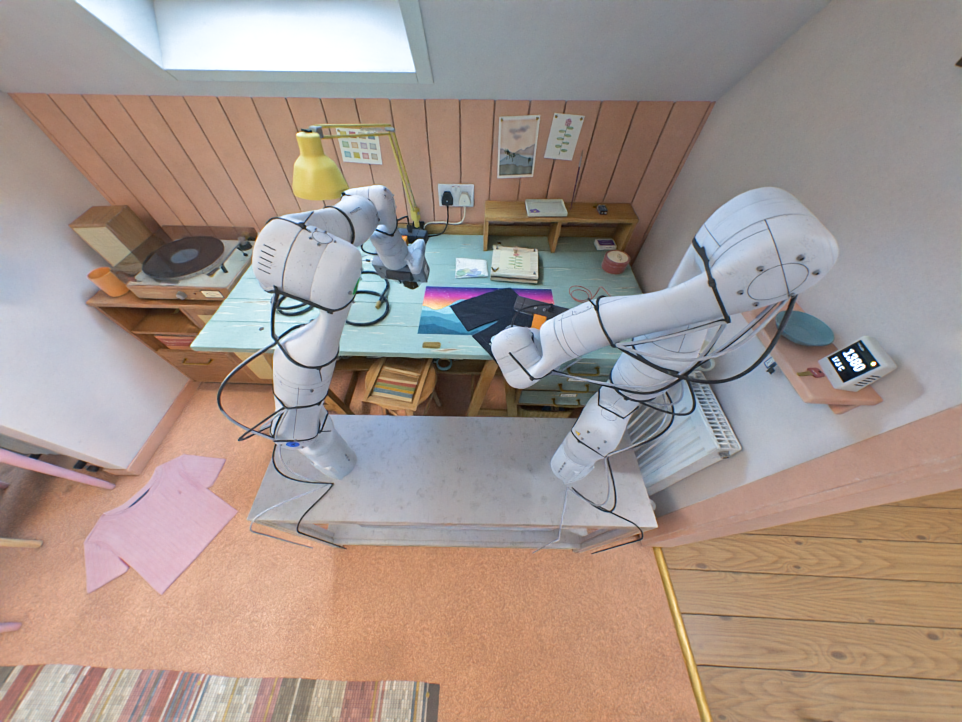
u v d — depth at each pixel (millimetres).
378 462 905
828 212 691
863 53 639
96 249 1290
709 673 1125
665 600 1250
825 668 1133
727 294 313
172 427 1705
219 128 1145
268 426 643
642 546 1362
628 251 1486
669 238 1256
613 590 1269
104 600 1253
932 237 533
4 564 1327
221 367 1674
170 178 1297
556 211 1233
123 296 1324
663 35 794
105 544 1364
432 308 1128
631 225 1230
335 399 1428
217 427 1704
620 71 914
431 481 872
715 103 1034
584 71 917
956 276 506
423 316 1103
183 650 1163
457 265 1258
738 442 864
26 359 1156
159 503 1465
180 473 1550
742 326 901
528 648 1164
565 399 1264
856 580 1291
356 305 1139
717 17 744
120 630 1197
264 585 1280
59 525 1416
